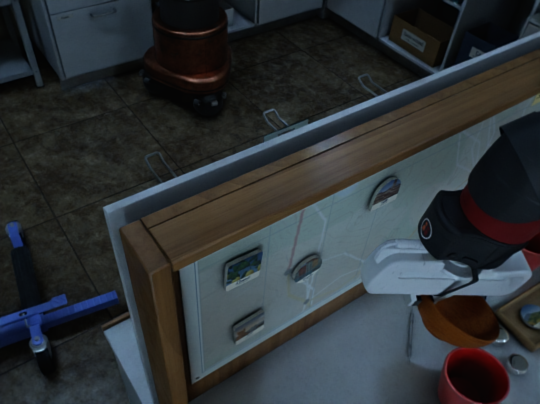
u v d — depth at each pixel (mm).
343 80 3232
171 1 2492
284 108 2989
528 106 949
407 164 808
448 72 799
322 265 864
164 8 2551
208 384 910
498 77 796
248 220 564
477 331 704
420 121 706
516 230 497
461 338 641
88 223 2307
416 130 692
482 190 497
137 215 591
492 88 774
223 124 2855
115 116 2856
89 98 2961
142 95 3008
